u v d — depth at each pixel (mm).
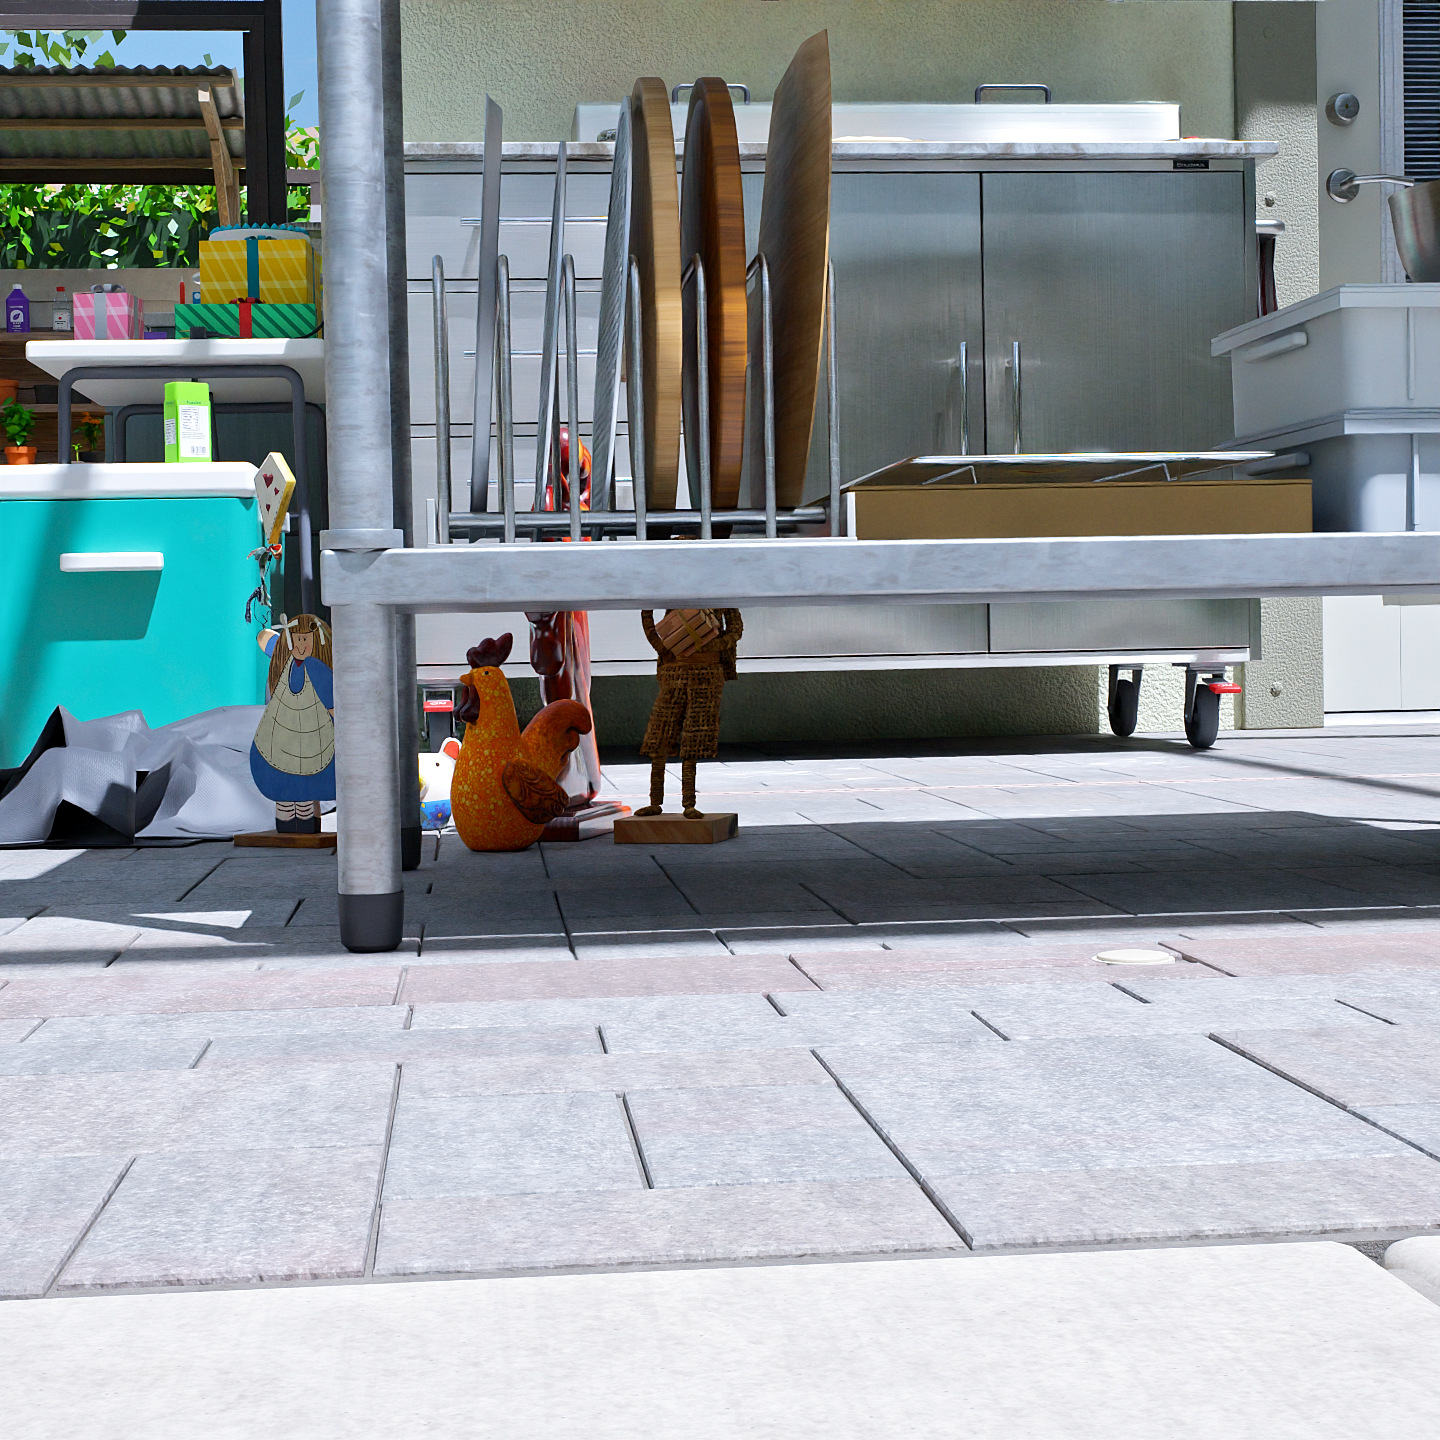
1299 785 2963
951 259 3713
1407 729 4415
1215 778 3129
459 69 4359
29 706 3536
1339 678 4673
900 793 2965
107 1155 951
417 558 1545
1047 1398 630
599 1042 1218
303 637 2378
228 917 1772
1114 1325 695
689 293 1916
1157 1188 860
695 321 1871
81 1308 735
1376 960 1426
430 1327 707
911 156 3685
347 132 1532
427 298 3640
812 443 3702
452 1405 635
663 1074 1101
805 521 1775
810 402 1705
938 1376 651
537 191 3651
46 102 10090
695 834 2313
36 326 10843
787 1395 637
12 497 3517
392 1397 642
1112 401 3744
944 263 3712
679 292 1681
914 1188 870
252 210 7478
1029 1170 896
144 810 2537
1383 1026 1192
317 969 1479
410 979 1431
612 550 1556
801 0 4413
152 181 10815
